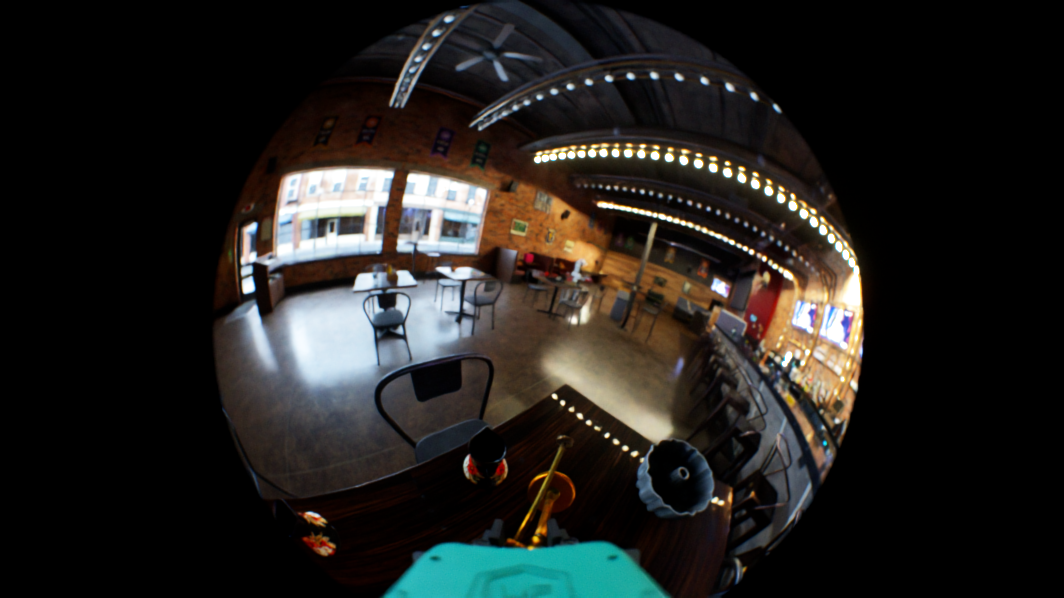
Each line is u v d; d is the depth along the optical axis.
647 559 0.143
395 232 3.684
